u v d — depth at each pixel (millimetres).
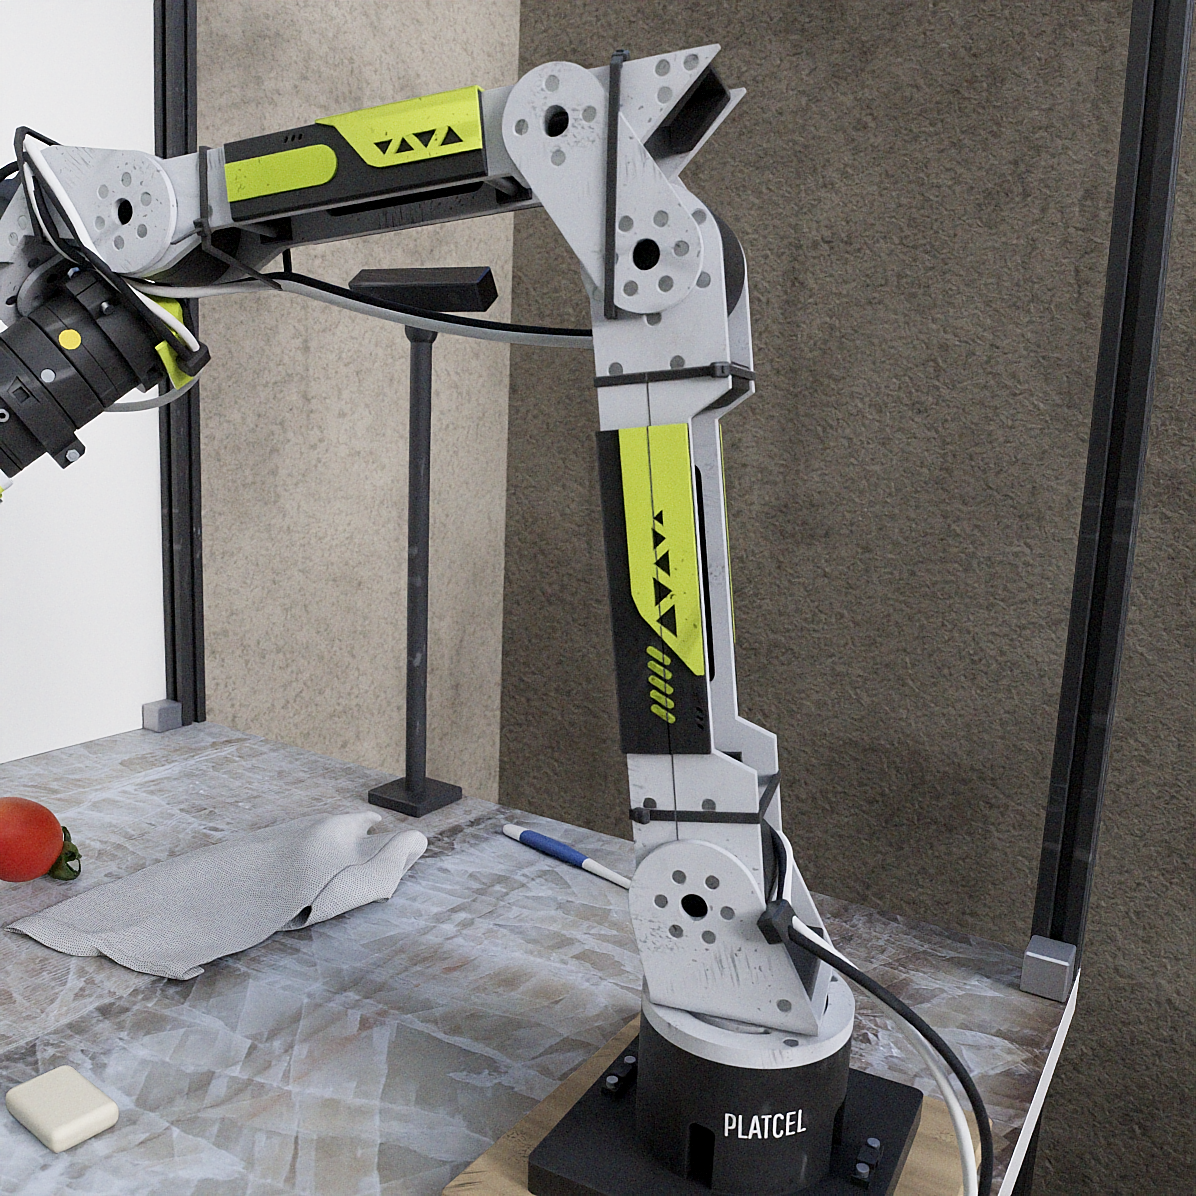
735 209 1442
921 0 1276
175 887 742
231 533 1275
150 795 928
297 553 1365
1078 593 641
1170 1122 1268
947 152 1282
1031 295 1250
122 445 1057
